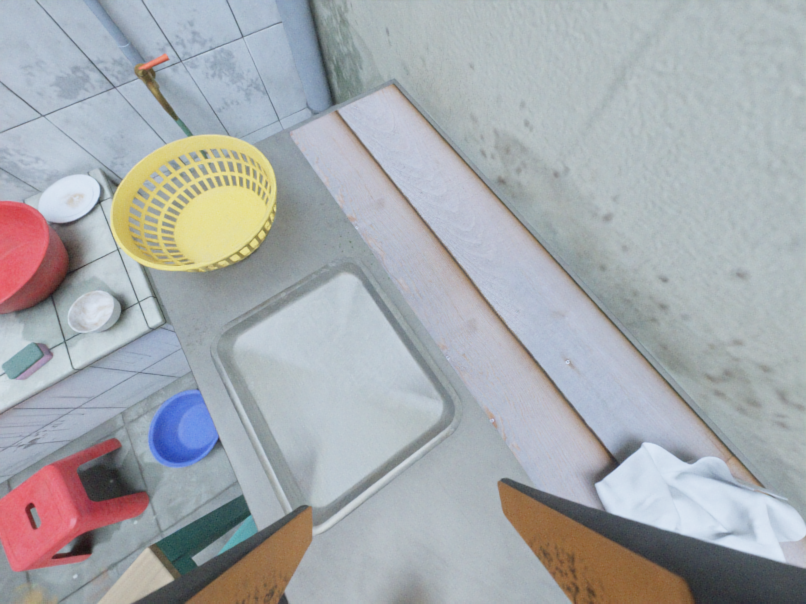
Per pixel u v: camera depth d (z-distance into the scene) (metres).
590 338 0.483
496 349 0.478
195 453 1.092
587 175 0.430
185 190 0.581
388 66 0.718
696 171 0.321
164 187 0.583
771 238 0.298
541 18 0.371
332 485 0.417
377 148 0.612
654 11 0.283
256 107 1.162
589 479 0.418
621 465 0.394
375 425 0.442
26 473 1.094
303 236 0.547
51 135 0.901
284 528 0.080
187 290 0.513
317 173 0.592
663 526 0.344
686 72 0.287
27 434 0.944
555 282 0.515
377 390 0.458
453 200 0.571
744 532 0.360
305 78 1.022
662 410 0.447
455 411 0.430
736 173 0.295
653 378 0.463
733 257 0.333
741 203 0.303
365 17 0.691
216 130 1.147
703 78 0.279
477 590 0.379
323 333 0.487
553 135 0.442
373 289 0.496
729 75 0.265
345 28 0.794
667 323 0.447
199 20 0.882
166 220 0.536
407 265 0.526
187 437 1.129
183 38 0.894
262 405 0.451
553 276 0.519
